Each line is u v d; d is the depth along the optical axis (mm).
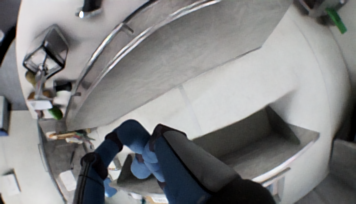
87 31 147
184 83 558
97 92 256
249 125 473
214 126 542
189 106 589
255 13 151
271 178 365
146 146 59
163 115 647
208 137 551
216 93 542
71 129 419
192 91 588
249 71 477
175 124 619
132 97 444
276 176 347
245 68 485
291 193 242
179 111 612
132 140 57
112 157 63
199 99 574
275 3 99
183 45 236
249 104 477
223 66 529
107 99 337
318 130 231
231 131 508
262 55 441
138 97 480
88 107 309
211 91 552
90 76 237
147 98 561
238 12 151
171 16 146
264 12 143
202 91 569
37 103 141
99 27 160
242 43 314
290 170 294
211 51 316
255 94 465
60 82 209
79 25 116
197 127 571
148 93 488
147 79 342
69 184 522
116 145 73
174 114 622
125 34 185
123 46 183
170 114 631
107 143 66
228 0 116
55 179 366
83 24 122
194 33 202
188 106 591
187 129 593
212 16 158
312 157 223
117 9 144
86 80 250
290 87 372
